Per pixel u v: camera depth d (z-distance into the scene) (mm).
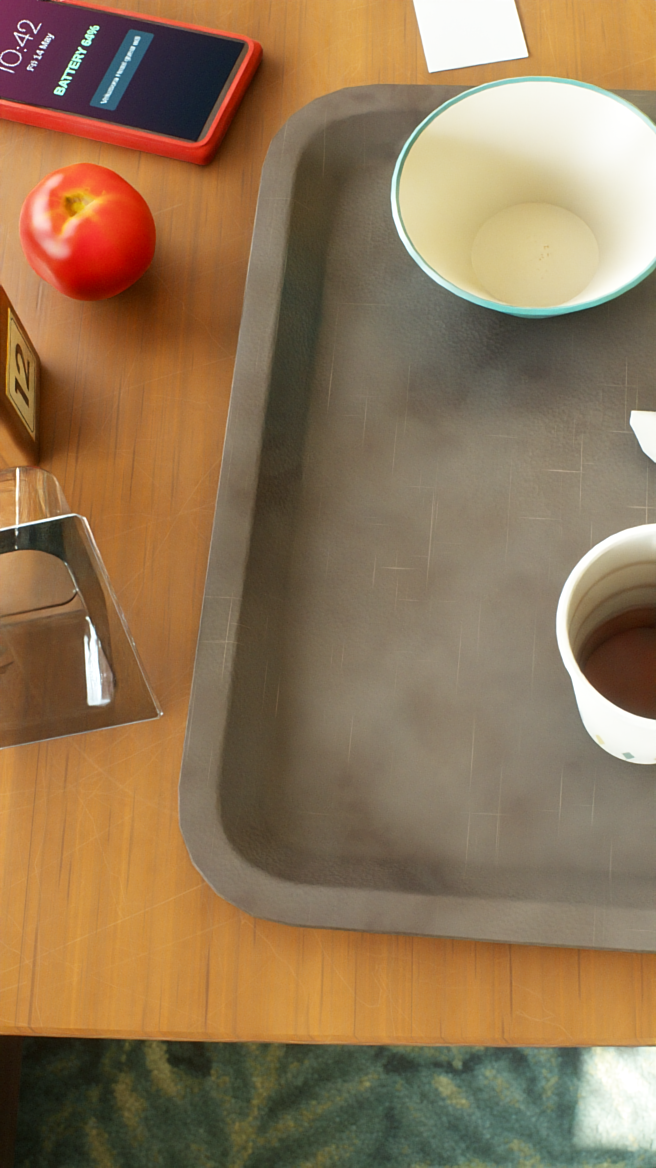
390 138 749
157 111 767
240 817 629
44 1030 620
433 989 609
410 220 678
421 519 681
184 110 766
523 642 655
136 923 631
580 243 717
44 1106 1323
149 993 620
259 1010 613
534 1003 603
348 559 678
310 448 699
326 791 640
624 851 618
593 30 776
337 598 671
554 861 620
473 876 614
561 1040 597
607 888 605
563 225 722
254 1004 614
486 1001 605
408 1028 604
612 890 604
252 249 720
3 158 784
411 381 707
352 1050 1315
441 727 645
